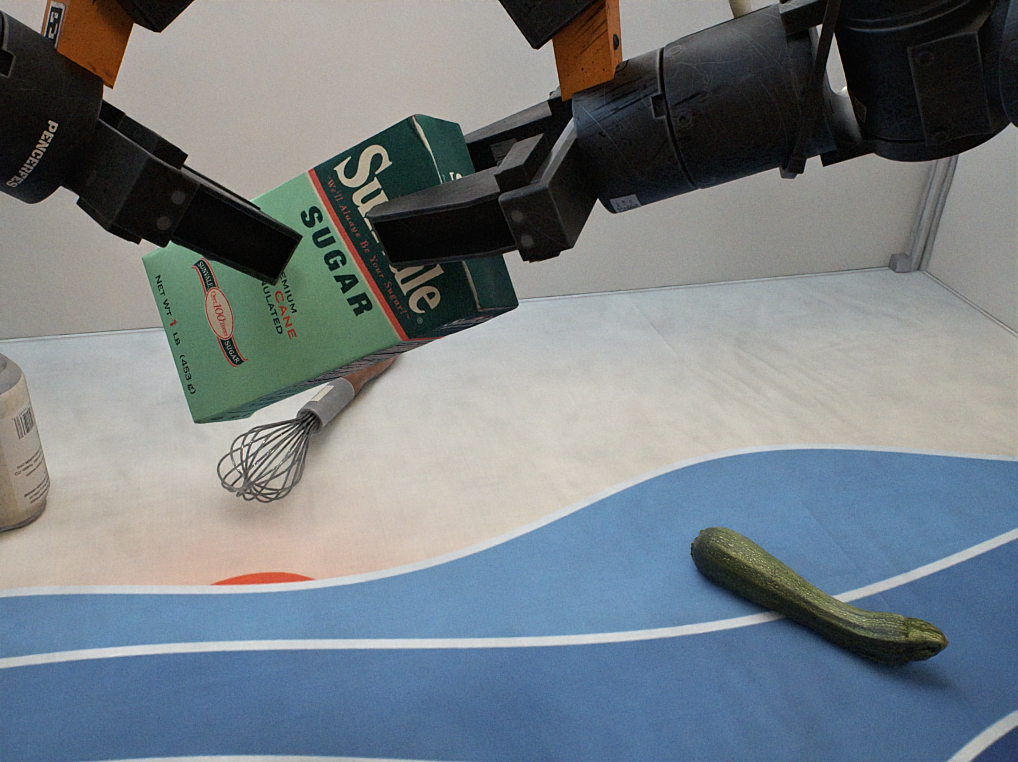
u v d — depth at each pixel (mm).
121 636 655
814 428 907
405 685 629
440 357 986
